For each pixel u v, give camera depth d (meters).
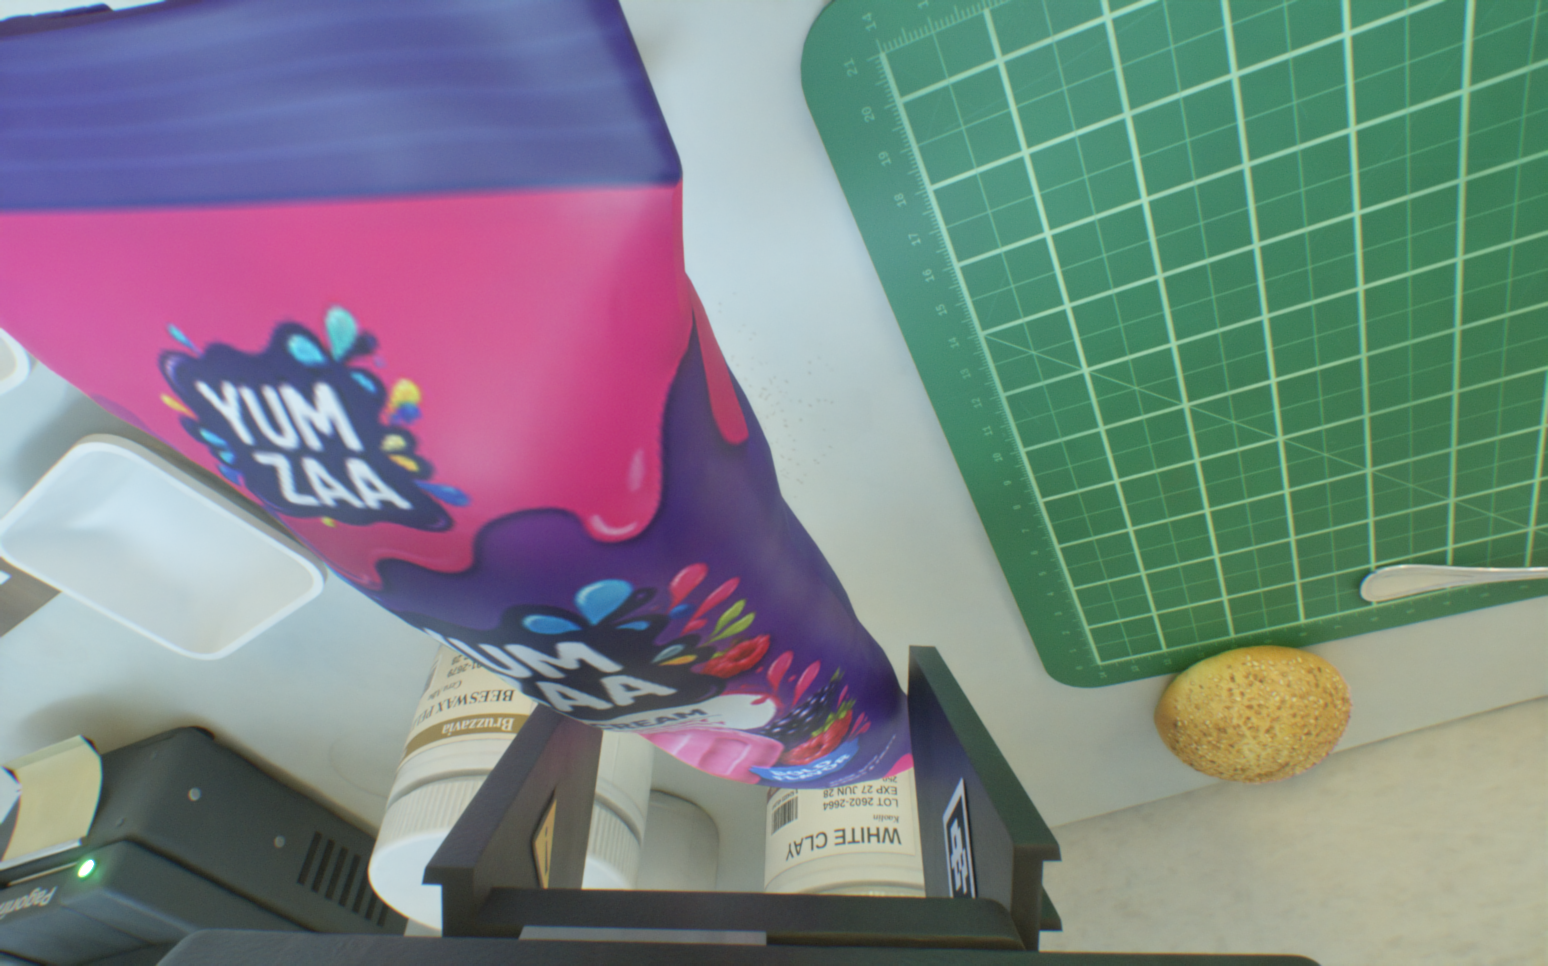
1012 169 0.260
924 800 0.154
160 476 0.324
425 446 0.063
